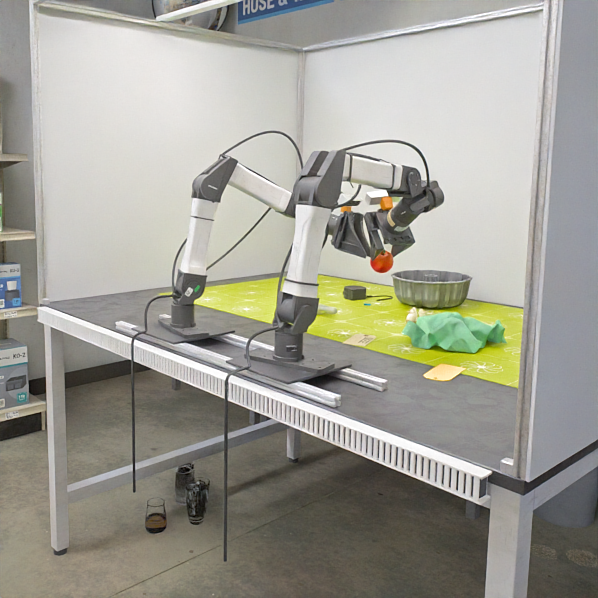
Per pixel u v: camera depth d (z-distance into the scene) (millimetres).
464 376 1462
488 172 2271
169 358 1593
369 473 2952
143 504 2660
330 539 2420
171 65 2450
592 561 2287
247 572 2217
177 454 2603
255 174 1749
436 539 2427
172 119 2478
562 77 897
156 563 2263
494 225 2270
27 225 3783
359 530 2483
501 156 2231
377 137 2609
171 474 2923
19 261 3775
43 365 3939
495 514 1020
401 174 1524
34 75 2101
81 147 2250
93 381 4170
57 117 2183
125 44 2317
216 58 2580
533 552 2350
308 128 2882
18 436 3321
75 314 2045
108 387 4078
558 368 988
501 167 2234
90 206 2296
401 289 2187
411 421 1196
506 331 1874
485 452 1066
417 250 2511
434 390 1366
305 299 1427
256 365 1438
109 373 4240
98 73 2262
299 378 1351
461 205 2358
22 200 3748
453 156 2366
